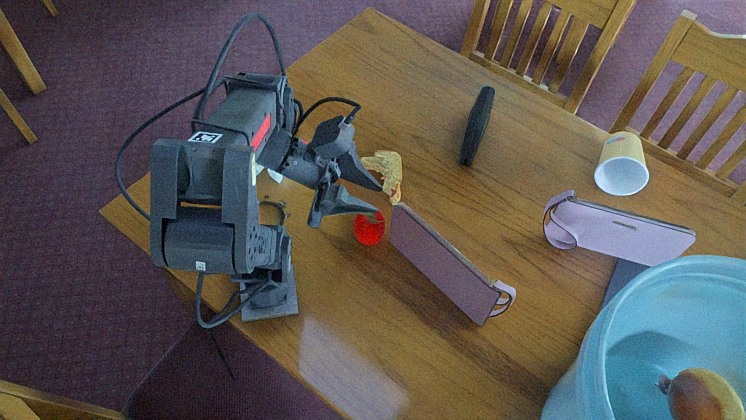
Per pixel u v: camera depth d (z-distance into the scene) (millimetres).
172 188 468
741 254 945
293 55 2248
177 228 476
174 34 2277
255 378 1046
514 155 1040
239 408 1014
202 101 521
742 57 1135
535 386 794
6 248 1677
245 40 2283
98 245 1703
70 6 2339
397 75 1144
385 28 1228
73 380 1471
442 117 1084
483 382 792
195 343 1088
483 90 996
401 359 804
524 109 1111
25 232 1713
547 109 1115
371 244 890
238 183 468
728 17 2595
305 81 1117
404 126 1064
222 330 1101
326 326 825
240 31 2313
